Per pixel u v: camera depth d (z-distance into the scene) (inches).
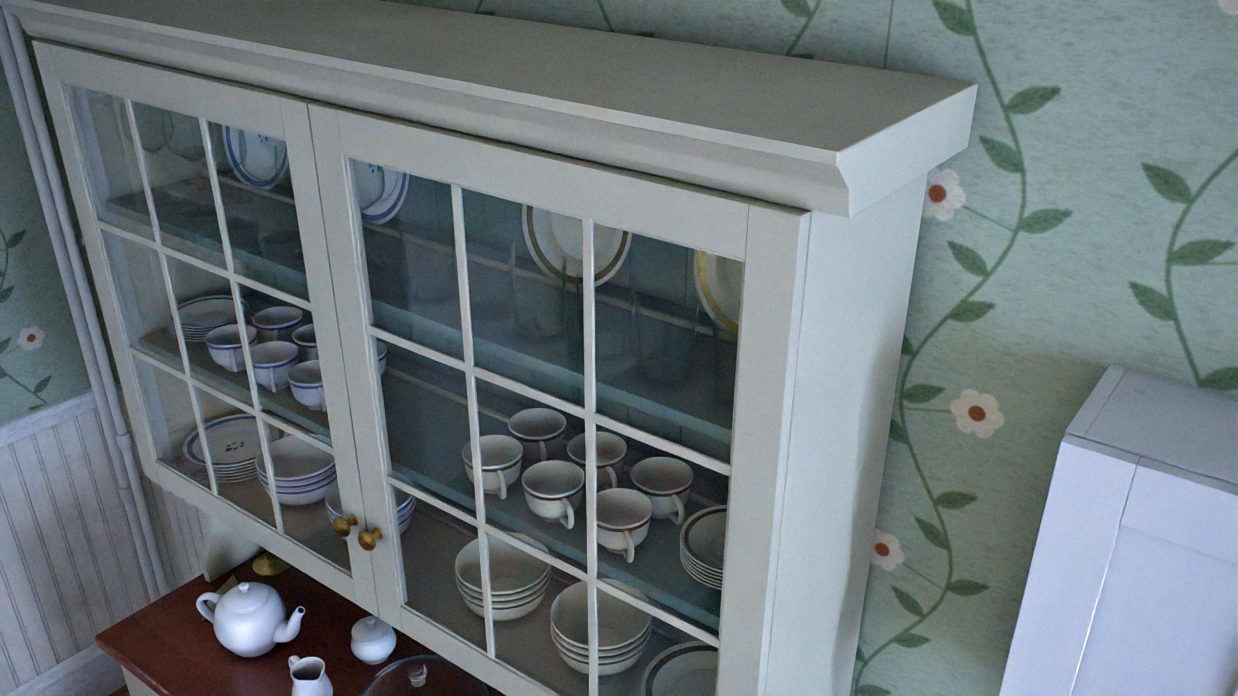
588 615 52.39
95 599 116.18
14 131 95.27
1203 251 40.80
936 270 47.97
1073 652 42.25
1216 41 37.85
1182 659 39.81
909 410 51.72
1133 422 40.21
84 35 61.02
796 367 39.45
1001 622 53.22
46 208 96.70
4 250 97.56
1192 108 39.14
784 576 44.96
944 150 41.34
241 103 53.51
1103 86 40.71
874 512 53.43
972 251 46.56
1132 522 38.60
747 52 47.91
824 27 46.77
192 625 82.76
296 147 52.07
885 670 59.28
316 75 48.90
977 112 44.07
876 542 56.15
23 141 96.16
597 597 51.66
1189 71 38.74
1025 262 45.29
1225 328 41.38
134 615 83.76
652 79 42.49
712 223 38.30
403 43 49.28
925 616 56.05
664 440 44.38
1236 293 40.65
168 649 80.32
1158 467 37.48
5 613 107.88
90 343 103.79
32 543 108.13
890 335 47.34
